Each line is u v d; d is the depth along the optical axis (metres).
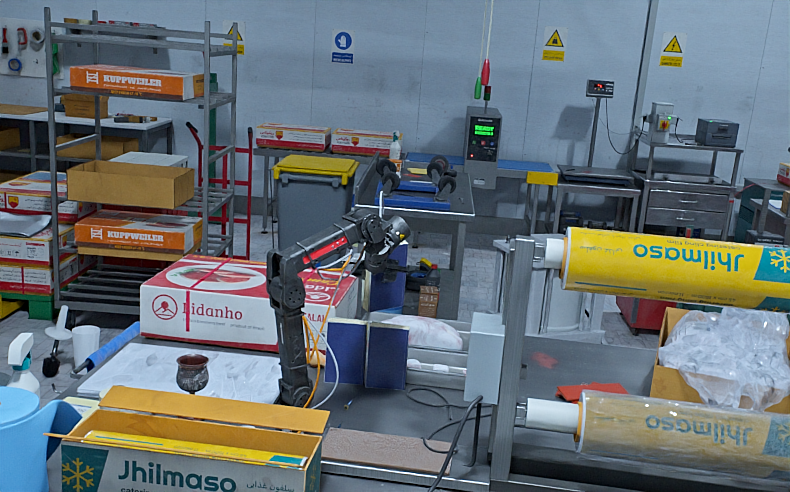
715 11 7.766
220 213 8.174
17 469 1.705
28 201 5.472
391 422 2.243
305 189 5.562
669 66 7.901
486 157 7.328
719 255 1.735
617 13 7.812
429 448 2.027
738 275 1.721
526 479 1.946
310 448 1.813
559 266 1.804
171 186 4.727
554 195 8.253
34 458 1.735
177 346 2.645
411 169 5.966
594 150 8.127
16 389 1.805
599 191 7.420
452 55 7.978
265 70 8.104
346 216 2.067
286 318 1.981
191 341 2.663
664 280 1.741
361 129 8.193
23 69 8.212
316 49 8.030
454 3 7.863
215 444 1.839
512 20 7.874
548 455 2.021
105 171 5.110
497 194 8.280
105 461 1.714
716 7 7.758
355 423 2.222
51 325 5.166
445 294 5.584
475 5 7.858
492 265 7.262
